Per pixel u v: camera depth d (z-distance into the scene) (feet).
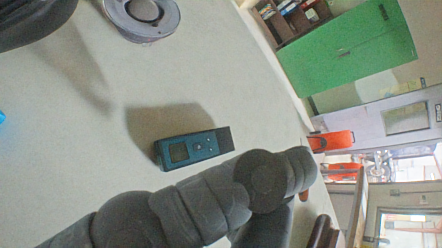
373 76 6.354
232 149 0.693
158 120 0.605
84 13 0.489
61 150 0.389
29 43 0.351
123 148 0.508
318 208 1.229
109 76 0.523
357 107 6.772
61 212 0.348
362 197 4.161
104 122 0.487
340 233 0.984
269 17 8.418
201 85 0.762
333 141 5.976
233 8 1.095
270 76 1.151
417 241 34.323
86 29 0.489
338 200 5.985
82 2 0.486
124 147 0.511
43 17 0.318
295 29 7.861
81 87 0.458
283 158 0.185
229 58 0.925
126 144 0.517
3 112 0.294
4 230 0.232
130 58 0.582
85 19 0.490
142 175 0.526
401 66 5.208
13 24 0.246
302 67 7.495
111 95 0.517
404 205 3.774
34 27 0.313
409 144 5.615
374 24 4.461
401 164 36.150
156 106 0.611
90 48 0.492
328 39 5.996
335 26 5.519
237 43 1.008
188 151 0.572
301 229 1.017
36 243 0.277
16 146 0.307
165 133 0.611
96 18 0.517
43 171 0.344
